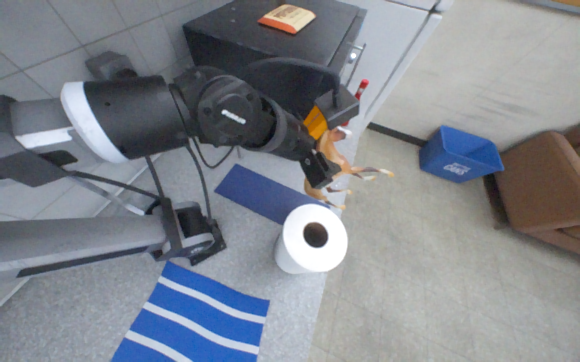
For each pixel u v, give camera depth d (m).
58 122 0.104
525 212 1.367
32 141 0.097
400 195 1.660
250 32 0.417
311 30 0.460
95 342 0.331
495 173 1.701
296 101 0.444
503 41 1.200
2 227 0.160
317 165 0.229
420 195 1.683
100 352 0.325
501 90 1.398
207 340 0.347
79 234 0.197
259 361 0.340
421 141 1.987
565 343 1.172
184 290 0.386
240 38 0.395
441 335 1.127
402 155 1.940
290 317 0.380
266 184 0.541
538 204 1.312
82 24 0.303
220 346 0.345
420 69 1.489
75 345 0.327
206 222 0.354
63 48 0.293
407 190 1.698
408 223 1.516
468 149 1.811
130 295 0.372
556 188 1.254
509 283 1.339
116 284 0.380
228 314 0.372
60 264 0.183
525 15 1.087
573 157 1.268
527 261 1.445
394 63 0.890
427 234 1.481
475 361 1.076
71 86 0.104
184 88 0.124
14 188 0.303
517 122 1.519
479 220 1.603
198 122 0.136
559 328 1.215
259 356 0.344
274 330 0.366
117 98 0.109
